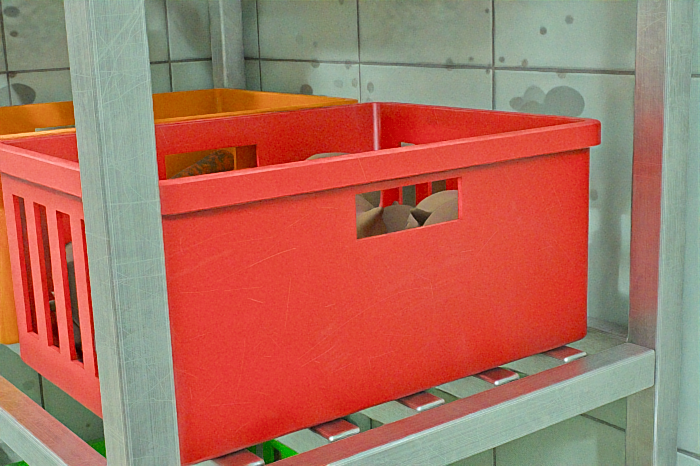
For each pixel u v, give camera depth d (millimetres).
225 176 571
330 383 649
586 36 836
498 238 719
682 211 764
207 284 583
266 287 608
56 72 1175
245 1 1246
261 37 1230
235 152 927
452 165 671
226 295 592
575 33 844
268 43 1219
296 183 600
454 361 712
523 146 709
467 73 954
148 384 516
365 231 709
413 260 675
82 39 477
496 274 724
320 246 627
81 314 668
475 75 946
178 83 1269
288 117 908
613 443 882
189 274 575
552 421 714
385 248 659
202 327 586
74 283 695
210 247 581
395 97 1045
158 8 1238
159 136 836
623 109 817
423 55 1000
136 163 493
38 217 712
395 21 1026
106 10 473
